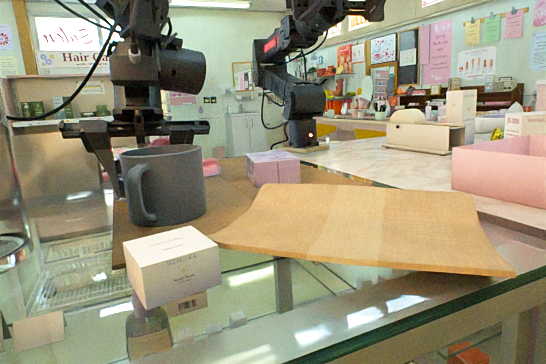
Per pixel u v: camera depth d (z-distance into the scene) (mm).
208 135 6169
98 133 408
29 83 2936
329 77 5494
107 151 418
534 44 2897
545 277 251
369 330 201
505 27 3077
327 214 339
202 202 371
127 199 354
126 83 394
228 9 5951
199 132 473
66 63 3018
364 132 3145
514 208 354
